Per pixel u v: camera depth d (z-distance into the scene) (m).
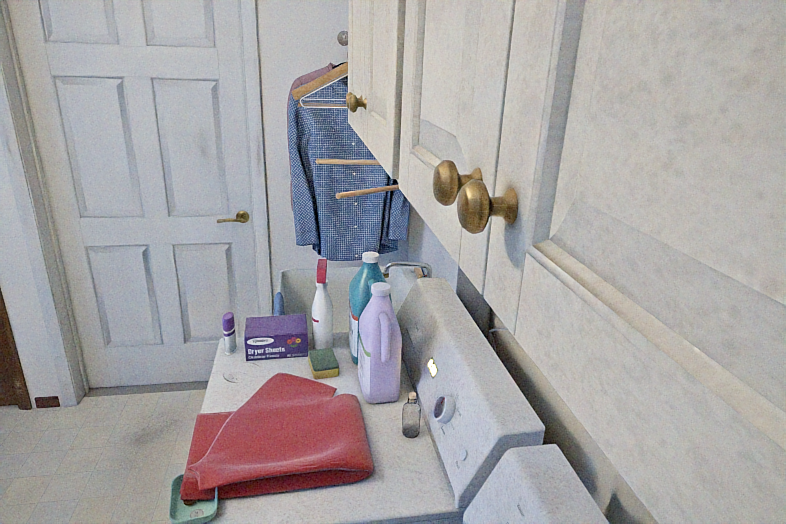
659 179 0.188
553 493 0.781
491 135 0.343
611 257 0.228
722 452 0.161
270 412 1.167
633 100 0.201
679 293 0.186
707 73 0.164
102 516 2.021
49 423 2.508
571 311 0.249
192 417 2.583
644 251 0.201
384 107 0.794
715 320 0.171
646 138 0.194
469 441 0.975
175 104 2.322
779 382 0.151
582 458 1.023
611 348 0.217
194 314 2.703
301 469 0.971
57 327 2.471
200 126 2.372
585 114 0.238
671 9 0.179
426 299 1.407
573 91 0.257
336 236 2.163
